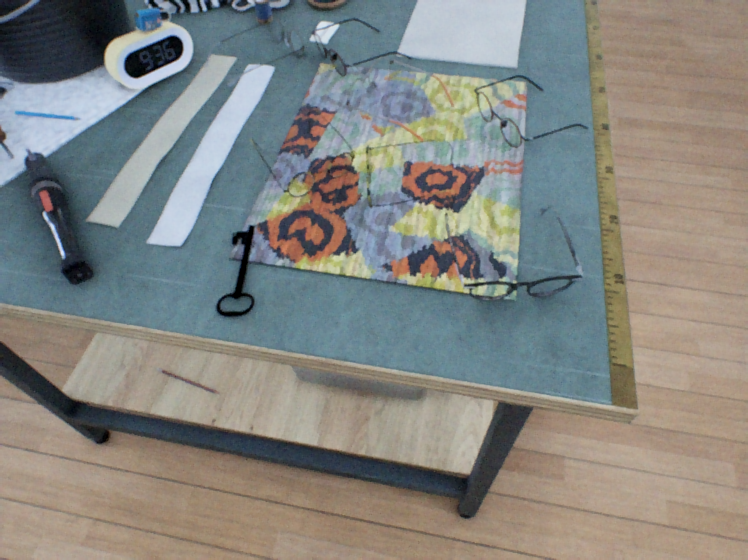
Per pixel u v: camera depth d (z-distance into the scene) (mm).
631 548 1263
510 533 1288
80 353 1613
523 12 1013
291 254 664
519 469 1380
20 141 807
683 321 1639
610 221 690
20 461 1417
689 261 1780
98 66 918
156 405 1275
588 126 808
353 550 1273
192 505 1342
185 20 1028
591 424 1448
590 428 1442
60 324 645
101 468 1402
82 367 1340
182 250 675
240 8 1036
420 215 700
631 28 2686
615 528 1290
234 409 1265
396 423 1236
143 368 1335
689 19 2730
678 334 1612
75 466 1407
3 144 761
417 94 862
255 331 600
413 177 744
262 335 597
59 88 891
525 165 758
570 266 647
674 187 1993
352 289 633
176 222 702
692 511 1309
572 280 586
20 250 680
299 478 1377
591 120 817
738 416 1453
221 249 674
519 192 722
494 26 985
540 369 565
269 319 609
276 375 1317
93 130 827
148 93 883
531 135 798
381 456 1191
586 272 641
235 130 816
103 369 1336
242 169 765
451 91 865
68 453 1428
